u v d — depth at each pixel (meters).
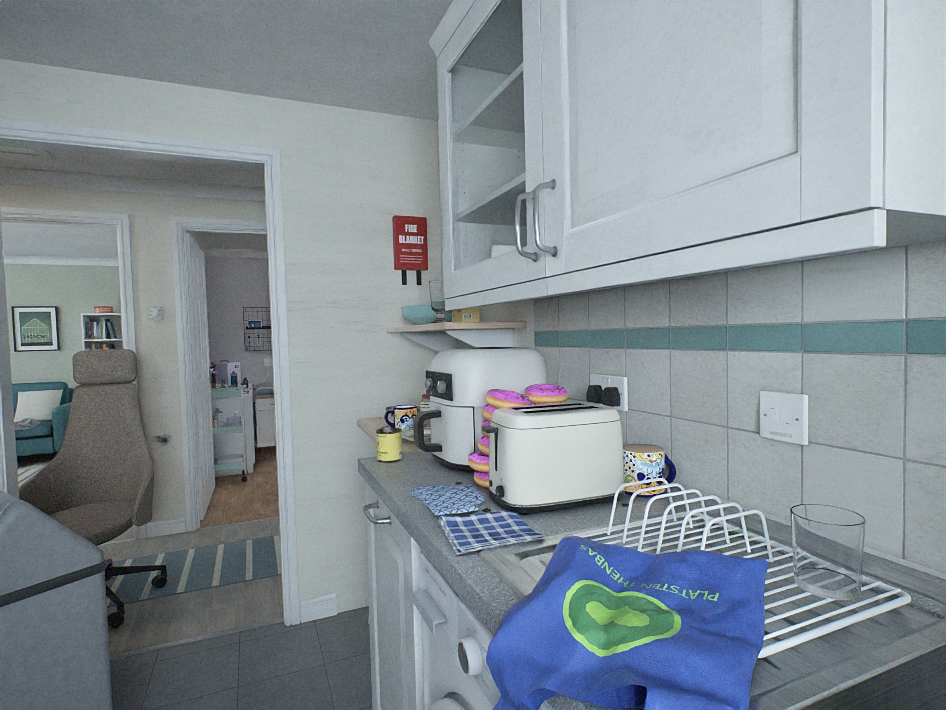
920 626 0.609
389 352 2.455
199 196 3.445
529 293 1.116
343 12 1.656
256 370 6.074
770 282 0.937
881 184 0.502
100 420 2.728
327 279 2.335
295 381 2.296
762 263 0.614
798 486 0.904
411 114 2.431
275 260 2.239
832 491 0.852
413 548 1.064
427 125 2.494
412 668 1.094
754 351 0.974
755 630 0.544
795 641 0.547
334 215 2.339
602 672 0.515
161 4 1.593
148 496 2.560
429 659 1.030
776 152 0.591
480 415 1.306
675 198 0.722
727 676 0.479
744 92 0.618
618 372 1.336
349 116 2.351
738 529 0.852
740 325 1.000
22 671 1.369
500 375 1.312
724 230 0.650
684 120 0.703
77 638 1.470
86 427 2.716
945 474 0.711
